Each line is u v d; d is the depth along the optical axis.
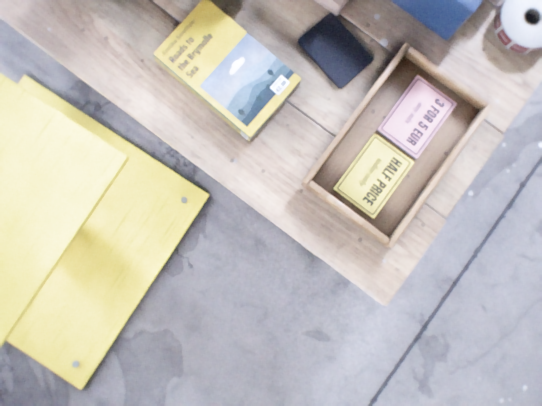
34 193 0.879
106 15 0.896
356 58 0.892
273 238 1.626
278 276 1.615
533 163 1.668
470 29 0.909
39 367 1.573
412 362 1.601
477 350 1.609
